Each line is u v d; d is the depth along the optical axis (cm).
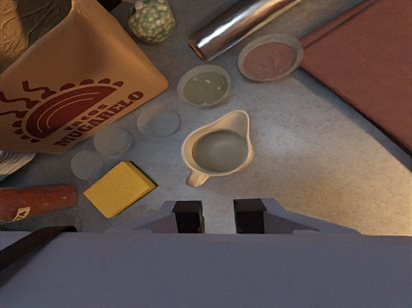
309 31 28.8
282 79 30.0
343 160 27.8
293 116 29.7
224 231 33.3
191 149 27.9
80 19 18.8
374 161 26.7
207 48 30.0
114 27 30.1
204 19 33.7
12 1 30.2
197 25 34.1
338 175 28.0
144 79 30.5
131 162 37.9
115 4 62.7
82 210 42.9
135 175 35.2
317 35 27.3
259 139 31.3
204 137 29.9
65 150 42.8
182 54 35.0
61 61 22.3
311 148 29.0
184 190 35.4
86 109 32.4
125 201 35.9
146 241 5.2
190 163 26.3
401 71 24.5
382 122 25.2
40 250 5.3
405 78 24.4
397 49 24.6
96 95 30.1
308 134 29.1
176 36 35.3
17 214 32.6
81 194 42.9
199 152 31.9
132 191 35.4
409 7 24.2
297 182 29.7
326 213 28.5
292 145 29.8
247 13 27.6
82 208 42.8
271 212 7.8
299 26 29.2
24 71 21.7
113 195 36.7
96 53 22.8
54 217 45.5
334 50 26.7
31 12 32.4
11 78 21.9
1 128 28.9
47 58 21.3
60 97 27.6
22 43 36.4
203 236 5.2
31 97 25.6
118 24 36.3
